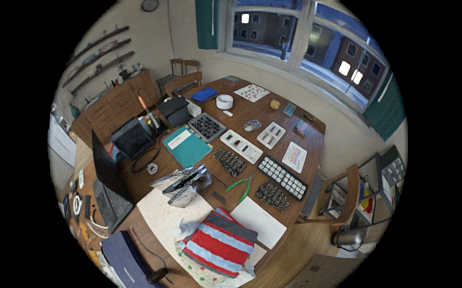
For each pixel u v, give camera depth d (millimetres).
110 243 154
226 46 1124
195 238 227
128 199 278
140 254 196
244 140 510
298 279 400
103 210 243
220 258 183
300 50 662
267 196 363
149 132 529
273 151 491
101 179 165
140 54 1179
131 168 397
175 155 448
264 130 539
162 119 594
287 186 385
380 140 366
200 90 798
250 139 527
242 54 1084
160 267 185
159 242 246
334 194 856
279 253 682
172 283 148
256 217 327
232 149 490
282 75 826
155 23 936
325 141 873
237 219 323
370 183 537
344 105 571
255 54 969
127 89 1138
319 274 295
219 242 222
